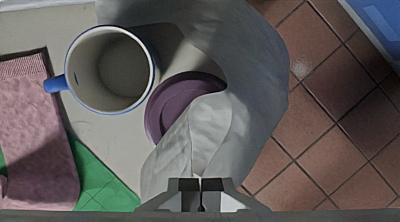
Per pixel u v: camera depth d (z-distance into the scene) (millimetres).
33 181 380
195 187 144
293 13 1093
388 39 977
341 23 1101
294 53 1114
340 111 1151
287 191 1194
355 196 1205
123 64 371
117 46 367
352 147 1174
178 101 270
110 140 392
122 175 399
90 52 330
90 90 322
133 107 289
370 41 1113
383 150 1178
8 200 343
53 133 381
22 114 377
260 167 1177
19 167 386
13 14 365
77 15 368
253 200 131
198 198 141
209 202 142
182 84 266
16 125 379
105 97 339
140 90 376
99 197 402
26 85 372
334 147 1172
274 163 1176
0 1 349
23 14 366
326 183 1193
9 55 373
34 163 387
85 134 390
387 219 102
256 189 1190
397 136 1173
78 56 302
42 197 365
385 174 1193
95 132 390
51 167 388
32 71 370
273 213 107
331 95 1141
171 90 266
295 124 1155
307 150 1172
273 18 1095
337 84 1135
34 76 371
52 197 371
